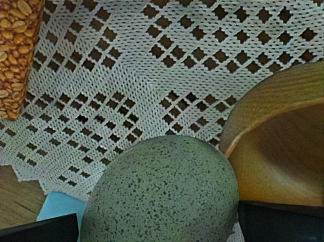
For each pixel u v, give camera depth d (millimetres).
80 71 278
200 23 242
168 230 137
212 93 275
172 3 236
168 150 149
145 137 313
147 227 138
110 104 299
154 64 266
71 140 331
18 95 284
